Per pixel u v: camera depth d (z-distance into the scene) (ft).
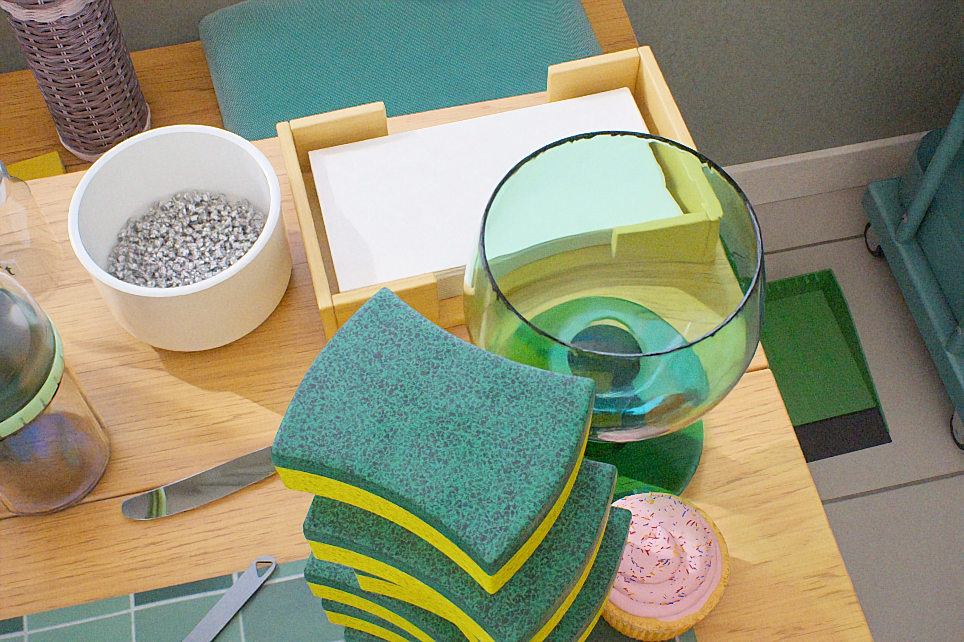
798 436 4.616
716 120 4.690
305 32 3.281
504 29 3.278
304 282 2.087
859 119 4.884
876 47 4.517
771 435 1.933
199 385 1.986
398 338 1.304
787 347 4.822
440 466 1.224
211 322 1.915
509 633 1.223
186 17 3.688
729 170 4.948
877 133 4.995
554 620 1.290
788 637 1.767
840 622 1.778
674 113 2.082
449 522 1.192
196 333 1.931
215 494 1.878
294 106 3.151
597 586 1.430
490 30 3.276
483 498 1.204
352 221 2.023
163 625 1.774
